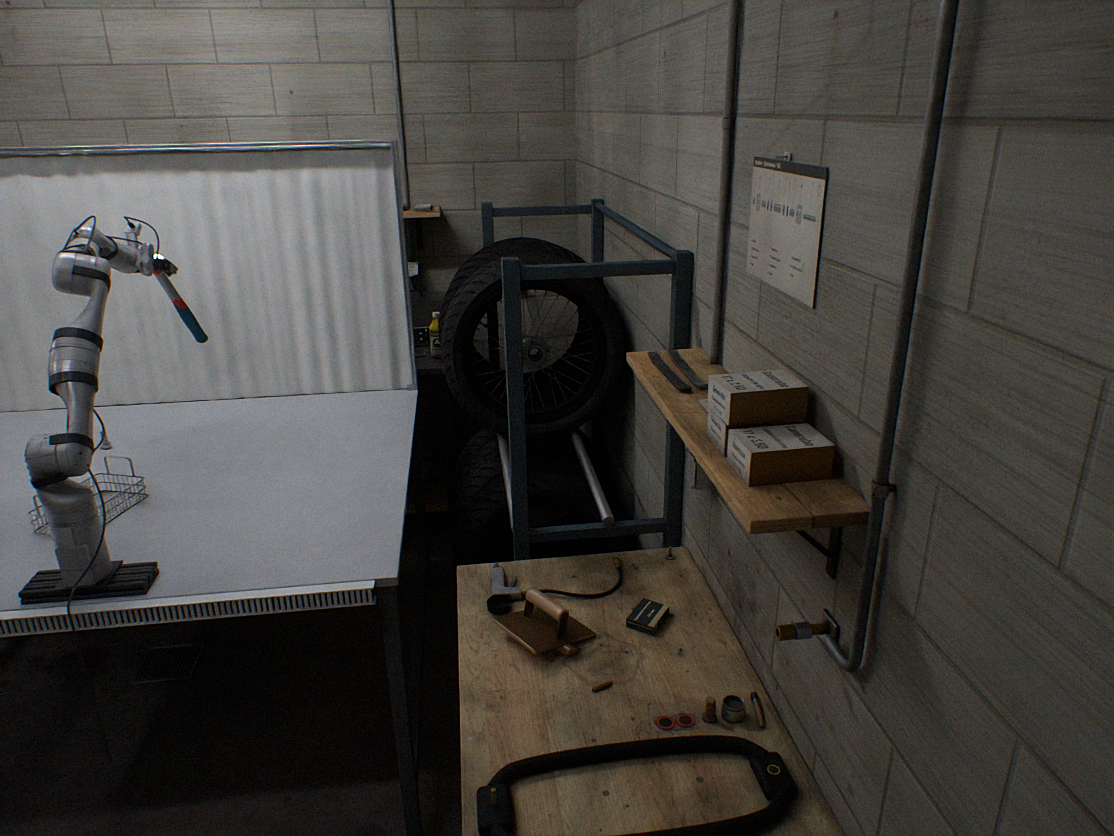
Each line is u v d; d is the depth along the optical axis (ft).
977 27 2.699
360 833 7.035
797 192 4.149
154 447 8.150
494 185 11.462
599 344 8.370
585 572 6.422
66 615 5.484
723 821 4.078
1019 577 2.663
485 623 5.808
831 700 4.166
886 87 3.279
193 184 8.608
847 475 3.832
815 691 4.360
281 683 8.893
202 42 10.331
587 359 9.060
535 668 5.334
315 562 6.030
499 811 4.152
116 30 10.156
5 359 8.987
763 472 3.788
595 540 9.460
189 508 6.883
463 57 10.809
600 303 8.182
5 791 7.533
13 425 8.789
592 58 9.714
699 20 5.599
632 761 4.566
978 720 2.934
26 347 8.970
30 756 7.939
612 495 9.346
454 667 9.102
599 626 5.753
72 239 6.549
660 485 7.620
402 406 9.160
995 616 2.800
